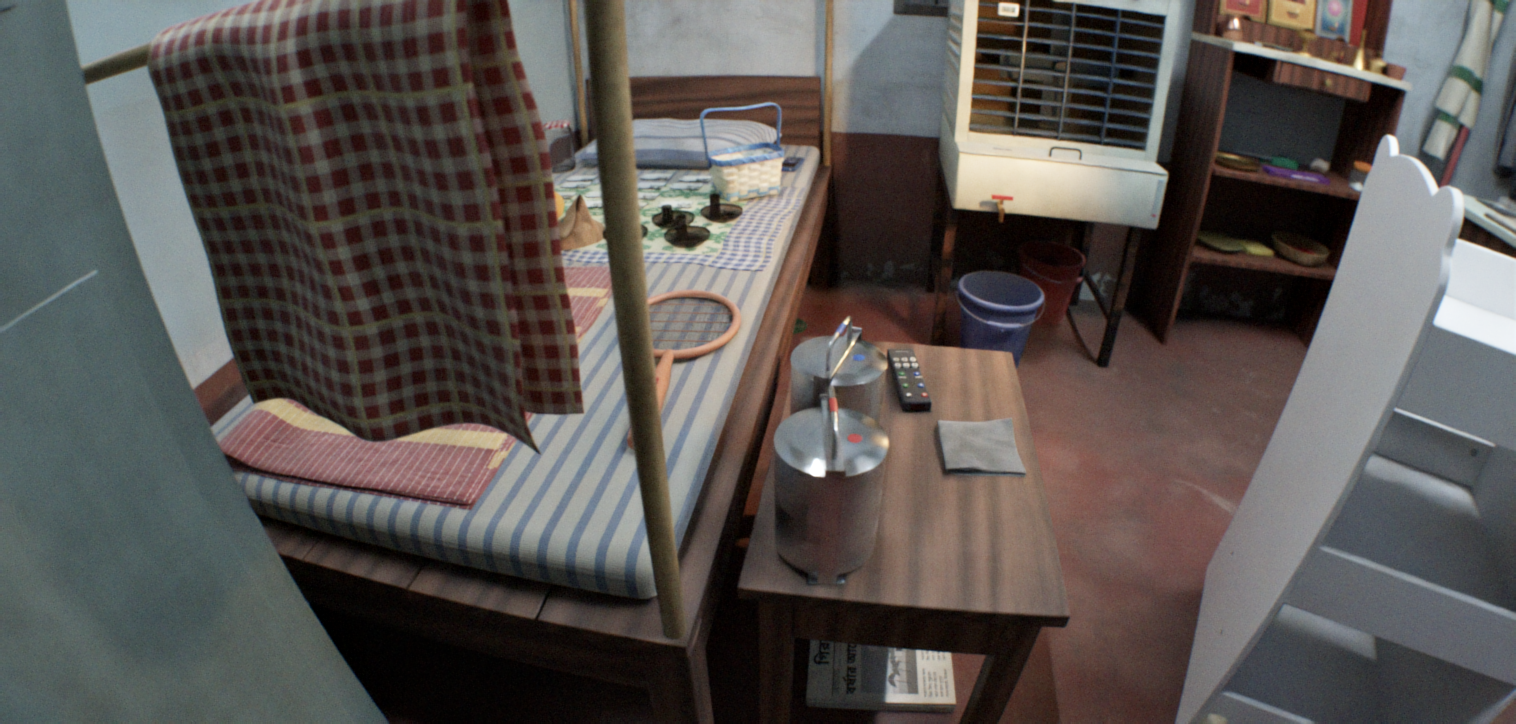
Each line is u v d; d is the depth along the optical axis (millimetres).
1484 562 670
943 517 894
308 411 938
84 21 648
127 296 369
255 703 486
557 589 775
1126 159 1635
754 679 1143
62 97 294
